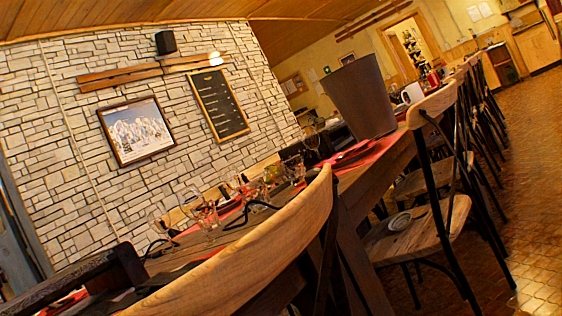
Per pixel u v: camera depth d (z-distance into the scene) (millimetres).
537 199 2056
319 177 554
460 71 1707
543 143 2889
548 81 5279
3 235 2506
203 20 4375
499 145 3564
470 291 1123
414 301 1697
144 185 3157
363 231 2614
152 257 1244
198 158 3715
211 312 351
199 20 4319
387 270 2293
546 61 6210
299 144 1761
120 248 760
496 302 1415
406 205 3341
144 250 2924
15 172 2293
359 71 1485
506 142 3528
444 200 1486
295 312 2326
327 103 9190
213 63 4274
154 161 3333
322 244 675
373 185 1097
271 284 636
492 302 1430
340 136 2117
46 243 2329
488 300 1460
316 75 9113
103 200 2814
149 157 3286
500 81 7206
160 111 3486
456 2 7191
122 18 3315
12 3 2065
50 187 2490
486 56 6725
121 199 2938
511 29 6808
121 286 781
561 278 1280
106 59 3209
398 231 1427
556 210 1798
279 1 5063
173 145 3478
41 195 2402
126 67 3324
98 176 2836
